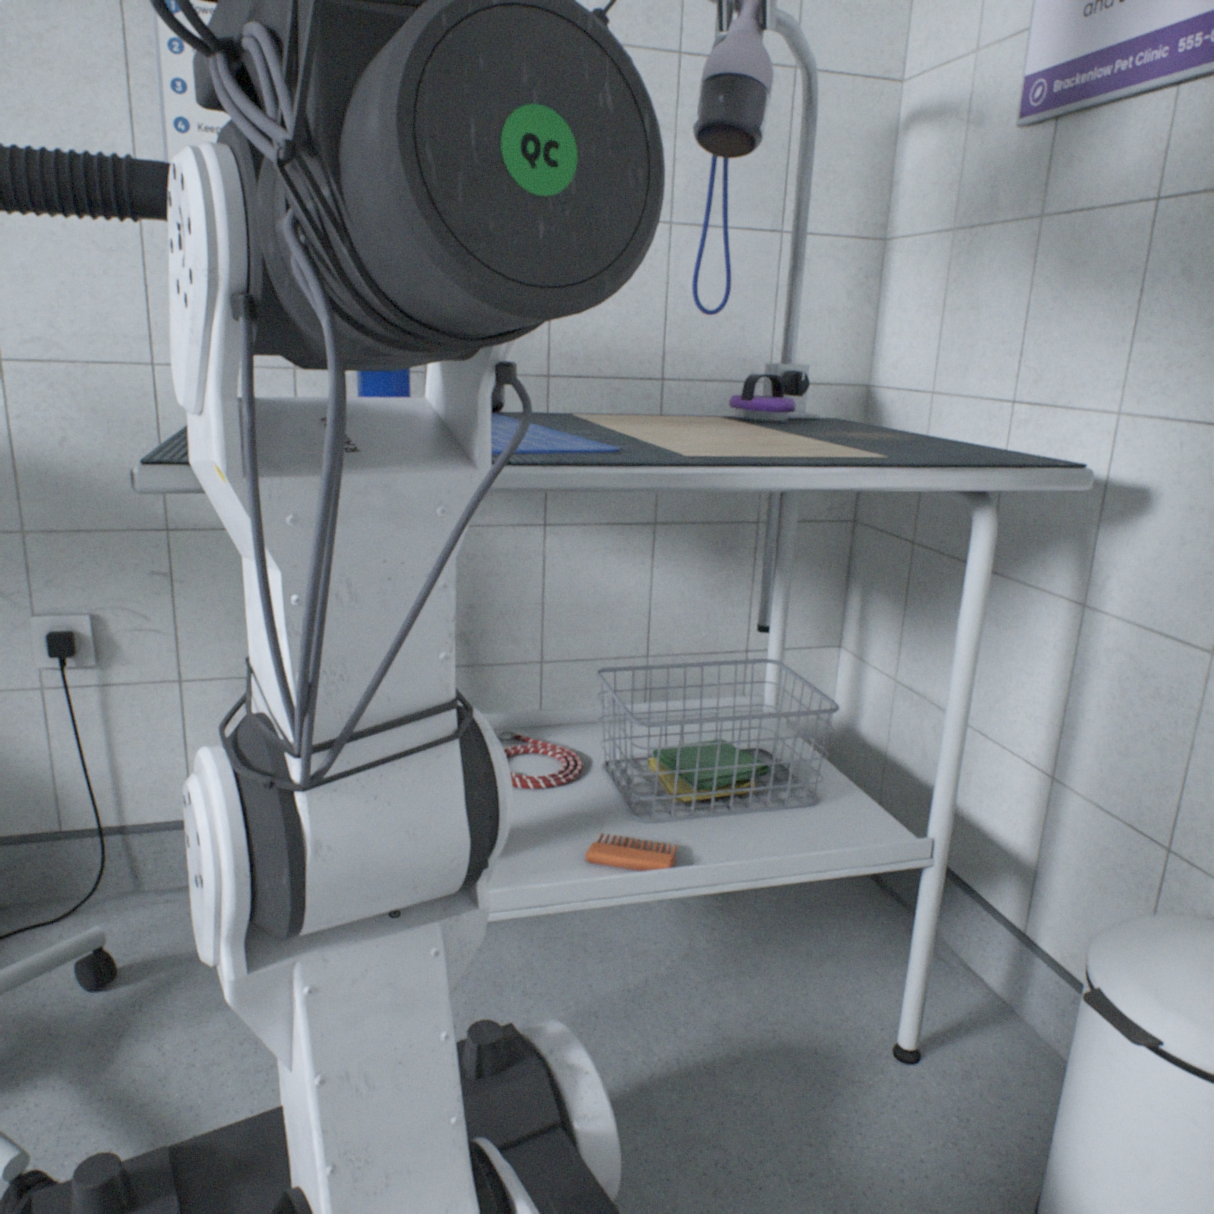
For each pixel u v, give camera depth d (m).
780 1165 1.146
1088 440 1.260
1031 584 1.373
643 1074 1.279
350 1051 0.641
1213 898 1.105
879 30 1.591
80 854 1.602
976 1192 1.120
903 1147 1.179
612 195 0.356
